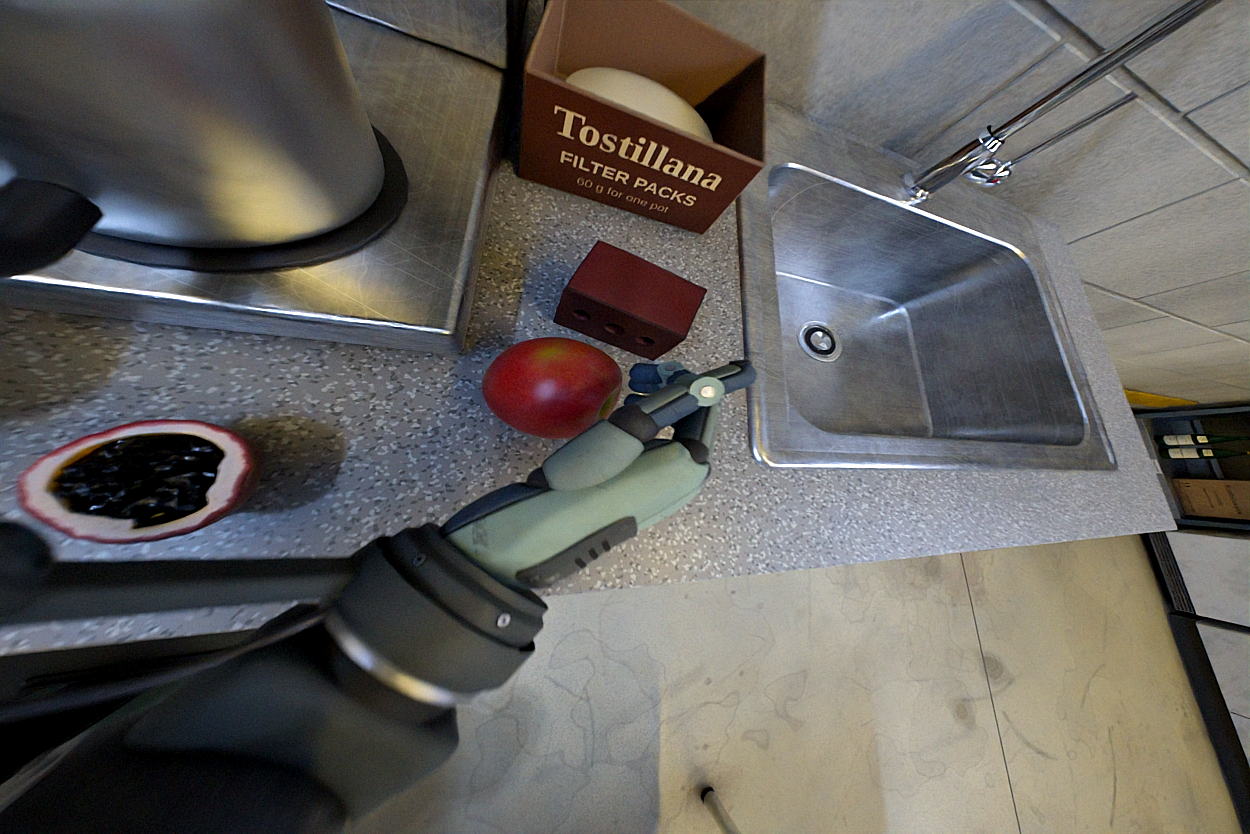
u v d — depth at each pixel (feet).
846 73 1.235
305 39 0.336
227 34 0.286
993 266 1.787
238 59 0.302
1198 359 4.283
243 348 0.575
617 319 0.680
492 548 0.332
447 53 0.692
